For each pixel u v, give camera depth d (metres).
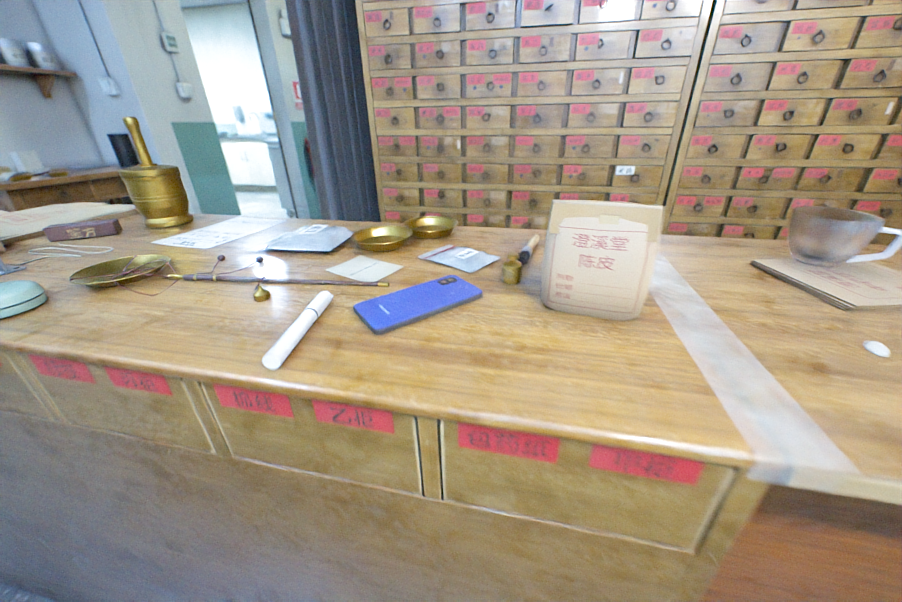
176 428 0.390
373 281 0.502
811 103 1.132
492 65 1.274
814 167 1.208
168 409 0.377
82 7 1.931
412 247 0.640
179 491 0.455
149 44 2.142
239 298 0.461
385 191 1.568
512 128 1.352
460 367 0.326
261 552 0.484
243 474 0.402
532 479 0.304
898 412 0.270
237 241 0.685
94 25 1.964
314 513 0.407
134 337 0.379
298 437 0.349
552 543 0.336
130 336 0.381
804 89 1.125
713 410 0.275
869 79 1.076
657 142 1.272
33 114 2.018
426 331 0.383
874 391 0.291
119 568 0.644
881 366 0.320
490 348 0.353
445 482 0.331
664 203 1.367
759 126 1.190
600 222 0.372
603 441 0.258
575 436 0.261
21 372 0.406
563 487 0.300
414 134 1.438
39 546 0.689
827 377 0.308
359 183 2.300
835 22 1.041
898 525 0.414
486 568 0.381
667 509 0.286
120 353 0.353
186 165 2.427
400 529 0.383
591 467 0.282
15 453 0.513
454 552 0.380
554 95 1.275
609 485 0.288
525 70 1.260
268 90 3.332
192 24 5.440
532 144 1.361
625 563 0.326
